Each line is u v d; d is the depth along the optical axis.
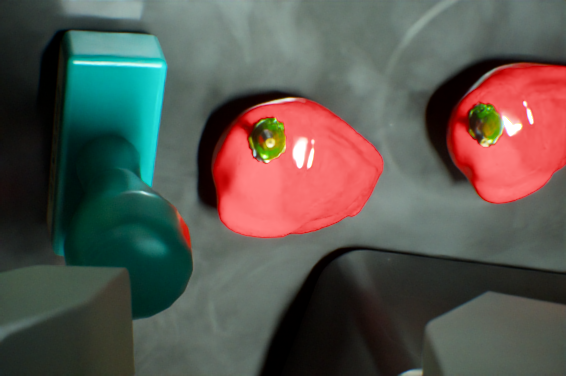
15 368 0.097
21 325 0.097
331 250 0.323
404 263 0.320
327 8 0.281
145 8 0.269
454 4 0.290
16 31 0.263
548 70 0.293
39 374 0.101
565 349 0.098
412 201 0.321
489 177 0.295
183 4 0.271
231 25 0.277
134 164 0.256
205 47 0.278
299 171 0.277
